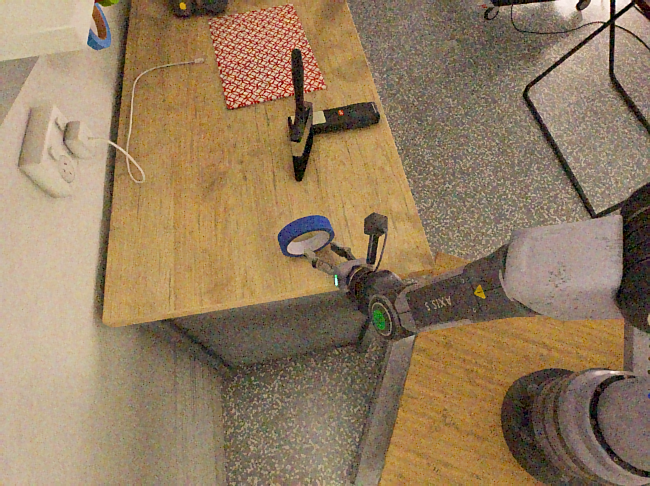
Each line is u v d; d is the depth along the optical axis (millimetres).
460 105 2098
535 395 670
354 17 2451
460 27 2397
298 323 1030
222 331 975
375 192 781
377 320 447
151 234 745
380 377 1347
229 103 892
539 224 1762
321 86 912
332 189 786
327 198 776
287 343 1220
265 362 1503
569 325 809
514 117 2055
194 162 821
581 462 549
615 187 1848
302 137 697
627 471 501
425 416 735
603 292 228
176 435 977
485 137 1995
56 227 614
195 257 722
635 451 470
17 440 462
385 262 712
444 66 2238
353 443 1373
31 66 370
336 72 939
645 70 2214
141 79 938
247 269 710
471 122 2042
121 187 795
